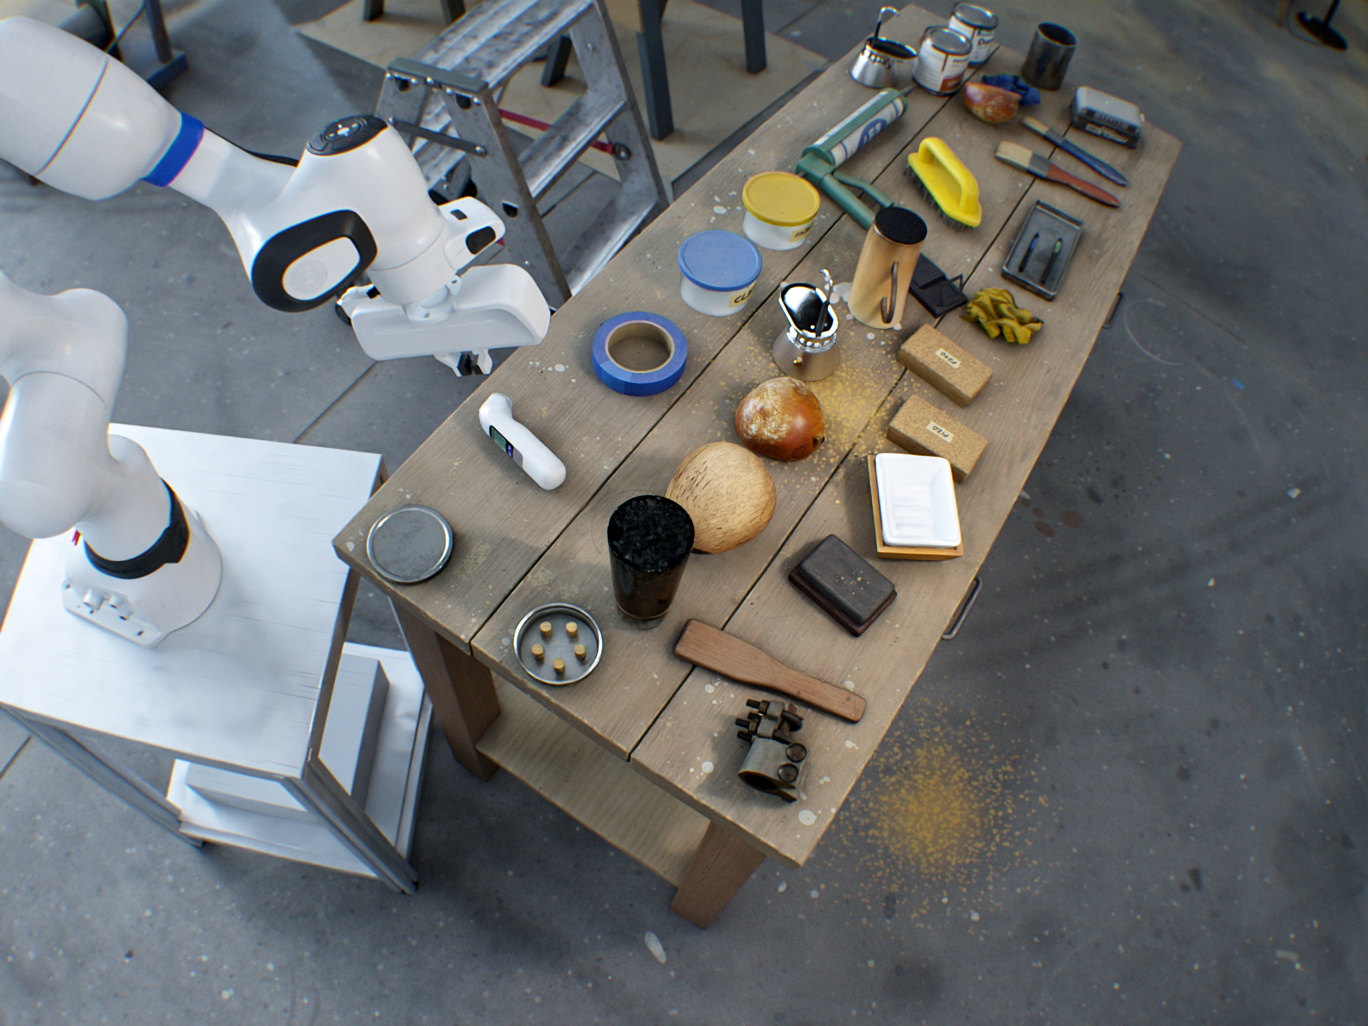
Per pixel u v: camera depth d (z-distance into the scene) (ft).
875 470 3.668
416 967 5.087
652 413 3.853
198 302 7.390
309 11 9.767
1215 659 6.566
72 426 2.426
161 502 3.056
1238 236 9.196
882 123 4.808
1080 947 5.440
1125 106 5.131
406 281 2.826
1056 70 5.268
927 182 4.582
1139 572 6.888
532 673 3.198
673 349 3.915
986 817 5.860
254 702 3.300
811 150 4.580
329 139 2.488
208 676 3.326
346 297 3.114
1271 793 6.040
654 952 5.285
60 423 2.393
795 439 3.686
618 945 5.289
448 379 7.183
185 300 7.392
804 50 9.860
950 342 4.081
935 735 6.121
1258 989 5.283
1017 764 6.057
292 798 4.727
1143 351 8.066
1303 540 7.211
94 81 1.884
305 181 2.491
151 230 7.793
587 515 3.595
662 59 8.243
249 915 5.096
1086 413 7.614
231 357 7.128
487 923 5.275
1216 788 6.044
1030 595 6.705
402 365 7.215
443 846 5.481
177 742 3.181
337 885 5.275
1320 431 7.879
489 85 5.212
